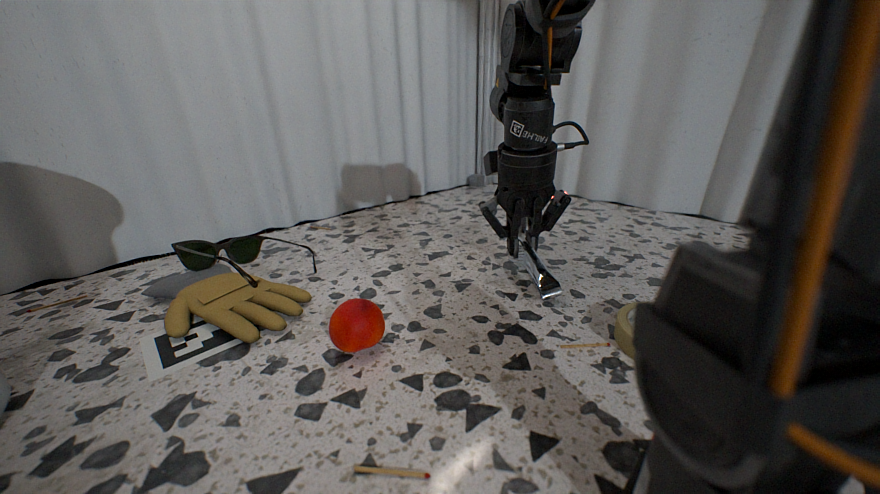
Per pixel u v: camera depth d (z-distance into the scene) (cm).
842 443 9.0
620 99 79.4
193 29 53.3
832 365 11.1
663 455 15.8
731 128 68.3
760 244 11.7
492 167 49.2
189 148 57.1
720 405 10.4
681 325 12.8
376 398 28.3
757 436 9.5
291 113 67.0
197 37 53.9
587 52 82.1
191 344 35.2
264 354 33.6
